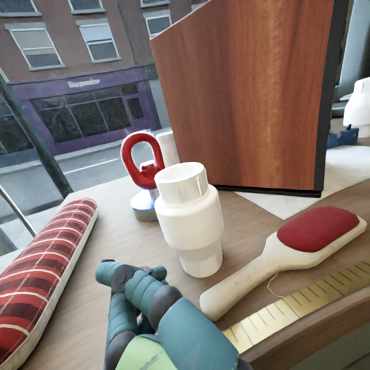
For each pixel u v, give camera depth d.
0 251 0.739
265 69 0.285
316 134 0.287
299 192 0.339
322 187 0.314
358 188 0.332
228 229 0.304
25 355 0.198
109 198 0.557
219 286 0.201
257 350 0.166
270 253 0.224
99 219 0.447
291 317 0.180
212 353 0.087
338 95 0.827
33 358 0.208
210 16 0.296
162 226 0.211
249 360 0.163
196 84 0.350
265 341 0.170
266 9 0.261
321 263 0.222
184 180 0.183
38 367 0.200
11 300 0.207
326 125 0.277
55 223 0.339
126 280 0.124
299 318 0.179
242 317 0.188
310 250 0.216
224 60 0.309
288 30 0.257
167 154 0.572
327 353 0.246
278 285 0.208
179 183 0.183
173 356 0.089
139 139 0.367
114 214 0.452
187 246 0.202
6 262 0.640
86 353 0.197
